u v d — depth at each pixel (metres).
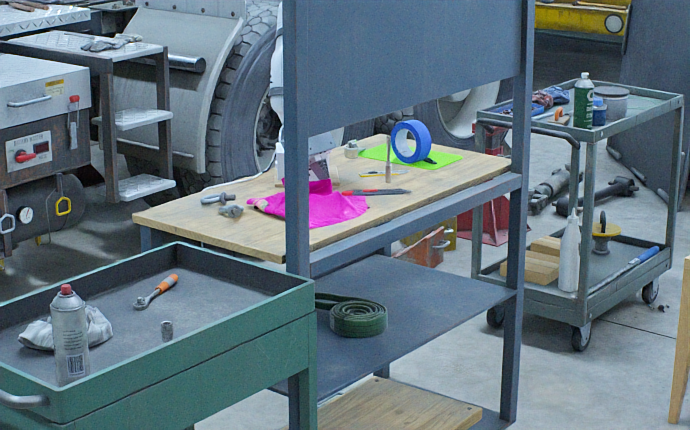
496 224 5.738
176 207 3.203
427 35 3.099
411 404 3.835
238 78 5.028
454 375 4.322
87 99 4.590
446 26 3.157
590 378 4.284
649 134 6.464
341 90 2.876
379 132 6.216
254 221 3.095
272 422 3.995
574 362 4.411
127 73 5.180
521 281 3.680
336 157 3.648
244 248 2.930
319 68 2.799
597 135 4.174
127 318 2.715
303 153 2.785
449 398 3.872
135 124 4.663
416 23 3.054
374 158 3.628
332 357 3.228
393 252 5.511
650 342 4.565
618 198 6.255
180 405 2.499
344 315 3.356
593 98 4.213
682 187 6.001
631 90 4.828
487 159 3.627
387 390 3.929
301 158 2.783
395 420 3.735
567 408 4.070
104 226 5.855
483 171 3.510
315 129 2.830
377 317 3.343
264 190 3.341
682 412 4.021
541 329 4.695
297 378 2.940
